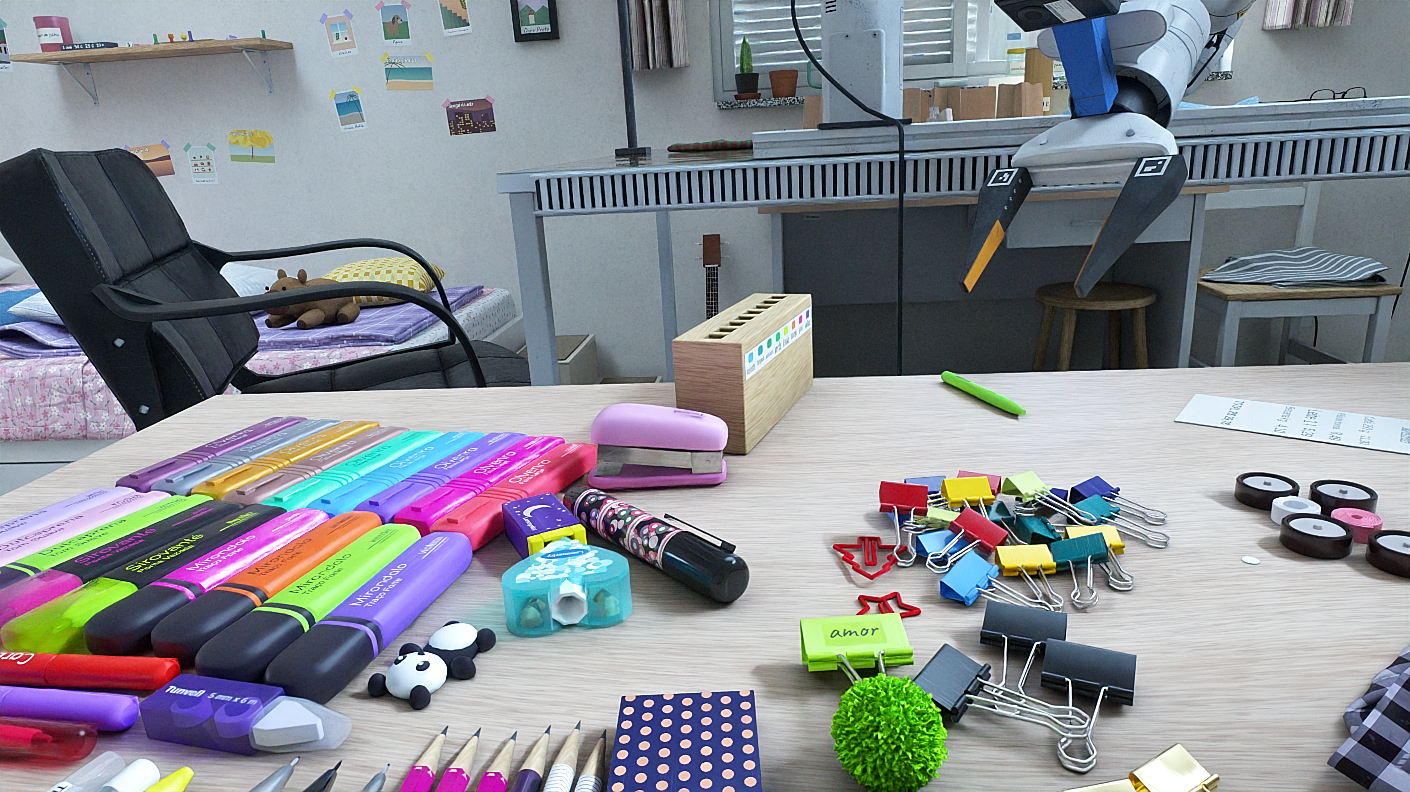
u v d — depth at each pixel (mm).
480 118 2747
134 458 521
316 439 496
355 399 618
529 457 451
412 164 2809
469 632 300
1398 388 519
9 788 249
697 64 2645
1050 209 2138
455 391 624
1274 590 313
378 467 454
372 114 2774
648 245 2818
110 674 288
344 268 2512
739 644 298
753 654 292
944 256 2679
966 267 622
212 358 1386
